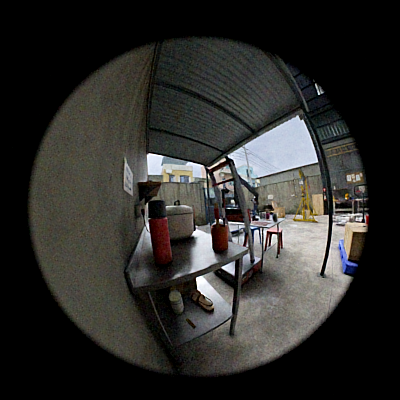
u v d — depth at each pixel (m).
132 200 0.498
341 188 2.426
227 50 0.345
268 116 1.078
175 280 0.277
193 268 0.331
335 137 2.103
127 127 0.294
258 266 1.179
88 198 0.112
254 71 0.503
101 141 0.134
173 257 0.424
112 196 0.218
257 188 7.567
